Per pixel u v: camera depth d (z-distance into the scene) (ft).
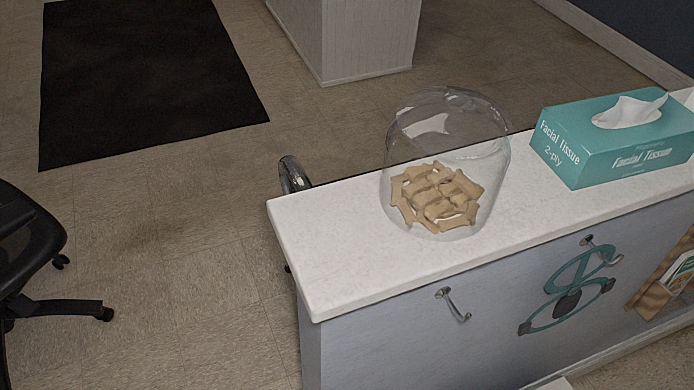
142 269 6.126
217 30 10.392
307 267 2.053
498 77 9.527
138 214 6.758
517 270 2.819
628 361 5.485
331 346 2.538
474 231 2.223
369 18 8.514
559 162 2.463
